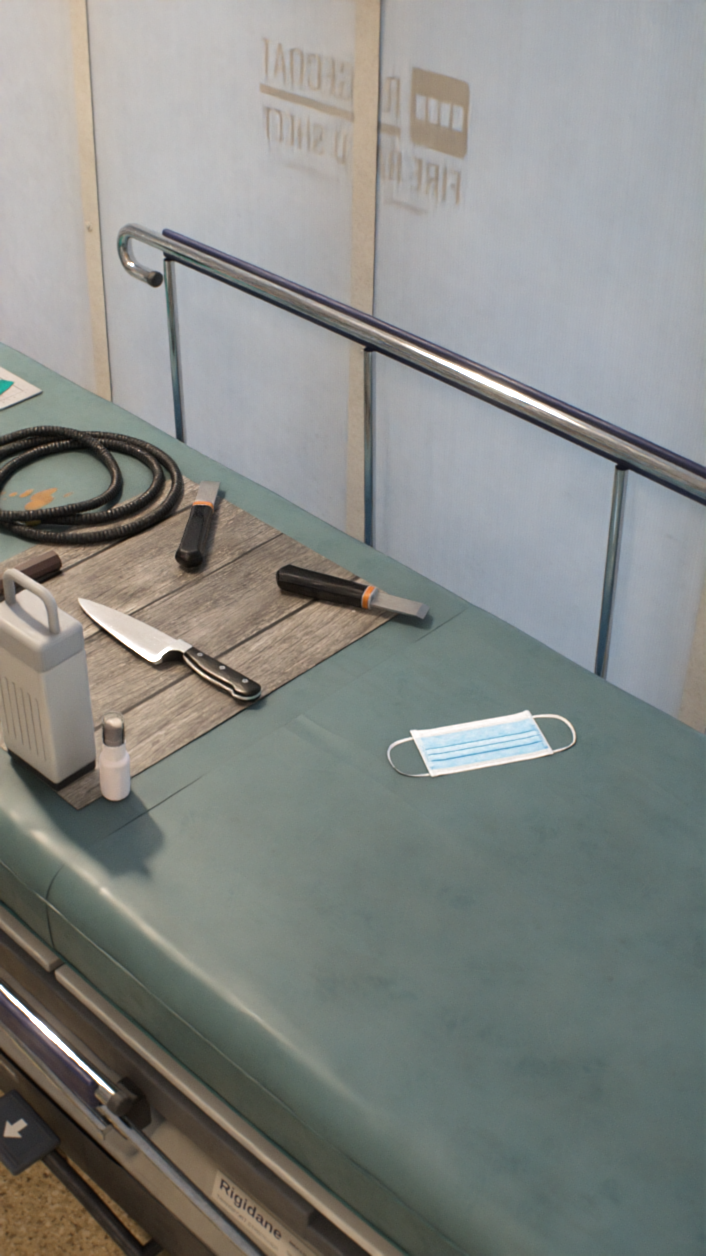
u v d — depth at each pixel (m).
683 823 1.551
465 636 1.793
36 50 2.315
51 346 2.652
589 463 1.878
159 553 1.918
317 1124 1.293
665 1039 1.334
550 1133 1.257
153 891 1.474
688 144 1.572
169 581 1.871
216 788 1.589
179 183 2.210
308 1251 1.550
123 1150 1.768
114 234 2.377
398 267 1.966
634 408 1.788
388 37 1.802
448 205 1.857
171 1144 1.677
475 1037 1.338
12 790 1.582
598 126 1.646
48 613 1.463
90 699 1.551
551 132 1.696
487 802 1.575
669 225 1.637
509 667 1.748
